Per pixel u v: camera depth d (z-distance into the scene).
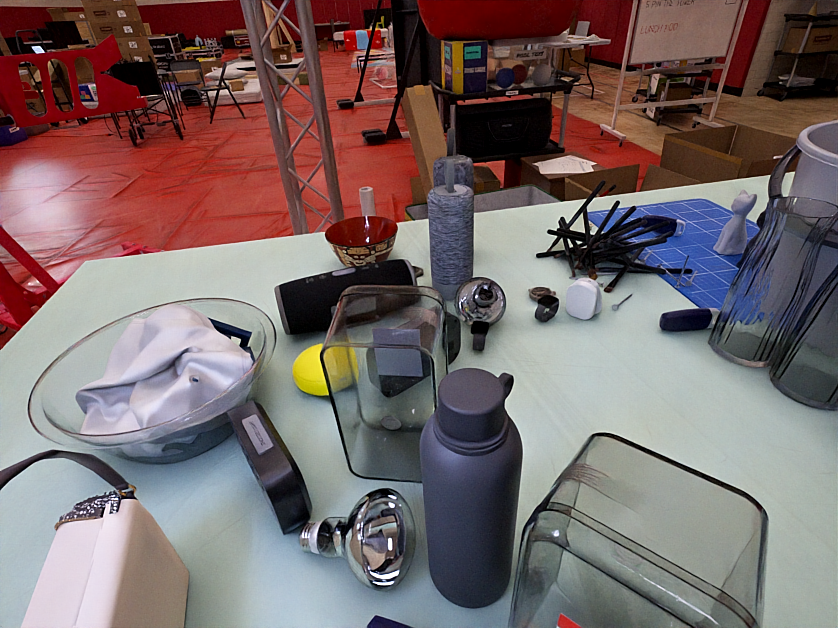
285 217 3.521
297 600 0.395
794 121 4.919
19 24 16.451
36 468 0.532
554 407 0.561
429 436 0.307
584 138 4.907
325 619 0.381
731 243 0.833
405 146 5.091
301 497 0.418
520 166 2.884
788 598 0.376
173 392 0.489
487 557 0.336
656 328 0.679
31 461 0.241
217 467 0.516
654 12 4.140
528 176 2.685
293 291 0.670
